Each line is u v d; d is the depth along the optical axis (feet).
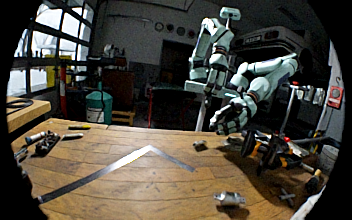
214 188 0.839
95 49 11.769
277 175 1.000
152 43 13.651
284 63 1.736
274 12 11.957
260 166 1.001
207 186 0.853
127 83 6.601
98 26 11.117
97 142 1.130
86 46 9.471
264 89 1.553
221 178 0.949
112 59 4.827
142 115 9.957
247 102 1.464
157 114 10.791
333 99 4.063
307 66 7.399
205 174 0.979
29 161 0.620
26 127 1.039
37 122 1.251
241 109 1.493
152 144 1.298
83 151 0.954
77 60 8.495
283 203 0.672
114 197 0.641
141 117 9.511
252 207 0.673
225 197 0.674
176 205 0.673
